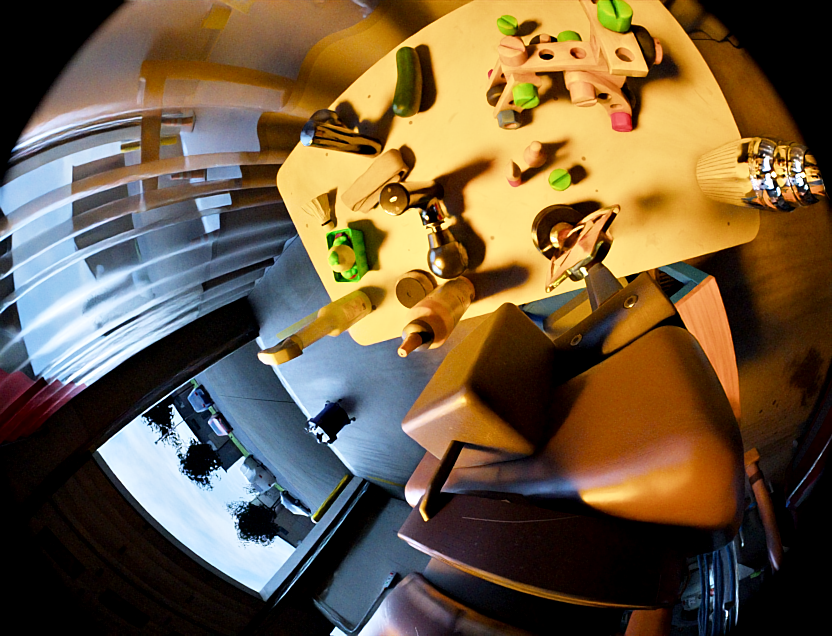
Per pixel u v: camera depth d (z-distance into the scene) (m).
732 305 0.468
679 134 0.123
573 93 0.133
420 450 2.127
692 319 0.222
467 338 0.068
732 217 0.119
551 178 0.232
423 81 0.262
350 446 2.913
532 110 0.226
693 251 0.189
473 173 0.317
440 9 0.244
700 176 0.126
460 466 0.054
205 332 2.124
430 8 0.239
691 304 0.217
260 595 1.505
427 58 0.233
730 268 0.428
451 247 0.339
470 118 0.272
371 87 0.296
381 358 1.741
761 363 0.375
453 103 0.268
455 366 0.054
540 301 0.897
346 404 2.352
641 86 0.117
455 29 0.184
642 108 0.138
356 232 0.436
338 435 2.915
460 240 0.382
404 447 2.237
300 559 2.113
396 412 1.988
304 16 0.605
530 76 0.143
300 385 2.726
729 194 0.087
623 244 0.255
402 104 0.257
